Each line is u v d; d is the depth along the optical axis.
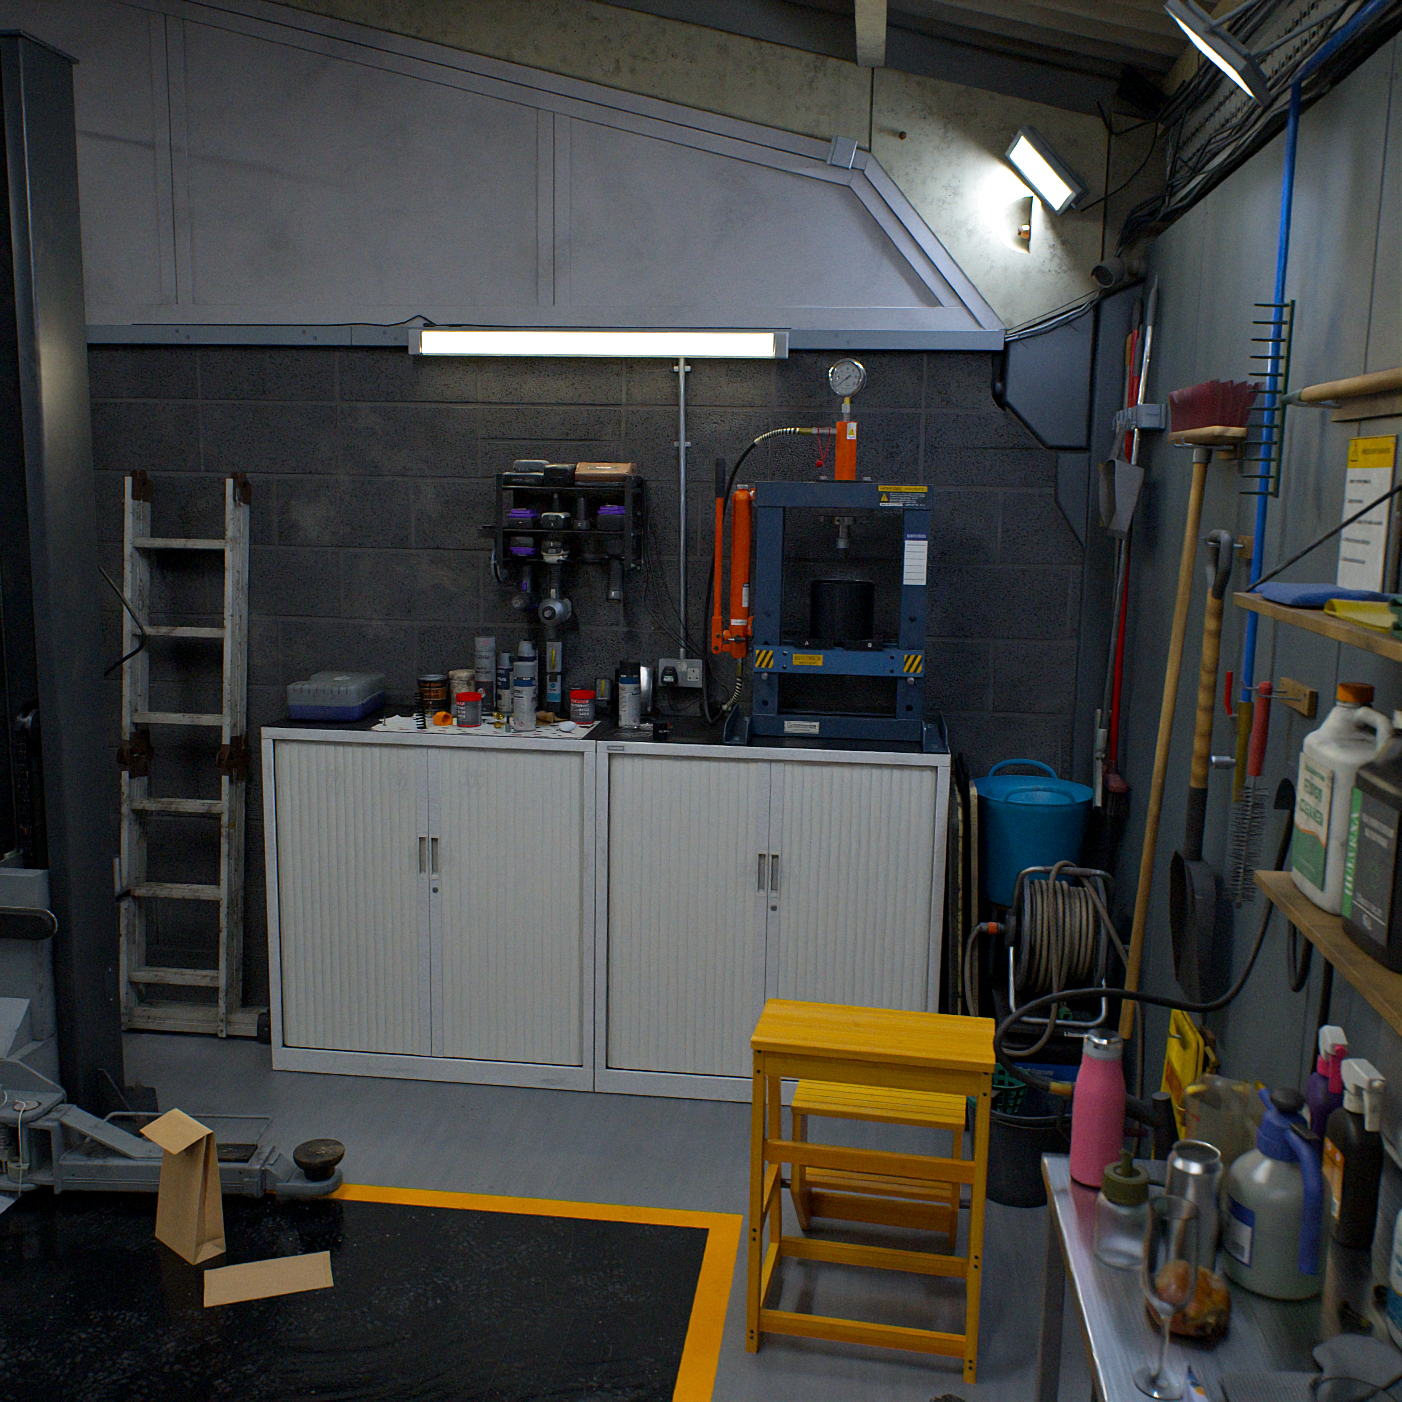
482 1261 3.272
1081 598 4.252
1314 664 2.394
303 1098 4.103
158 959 4.818
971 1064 2.743
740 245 4.222
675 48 4.131
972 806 3.867
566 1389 2.820
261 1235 3.366
